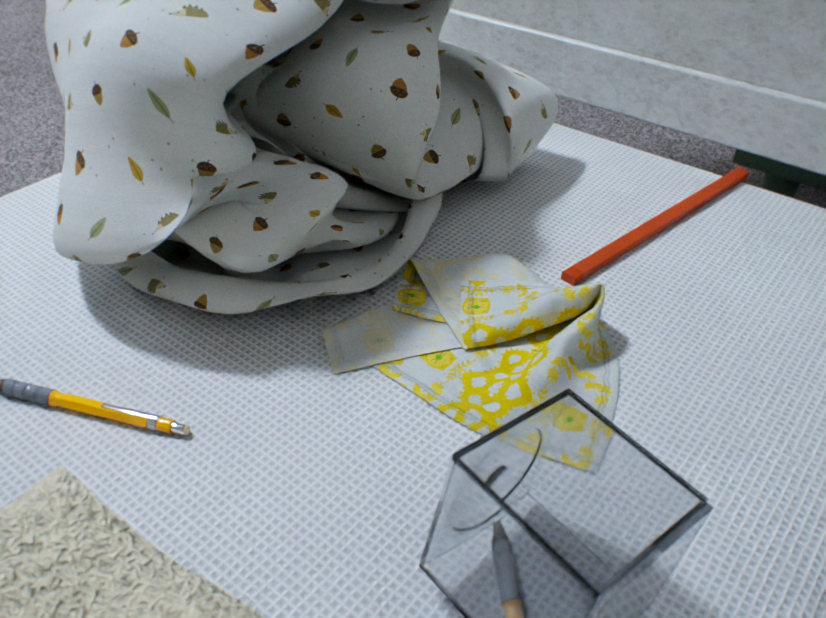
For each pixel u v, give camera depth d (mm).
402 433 438
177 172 448
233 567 368
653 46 721
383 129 548
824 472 419
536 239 602
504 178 625
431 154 598
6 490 402
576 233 610
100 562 278
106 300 533
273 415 448
